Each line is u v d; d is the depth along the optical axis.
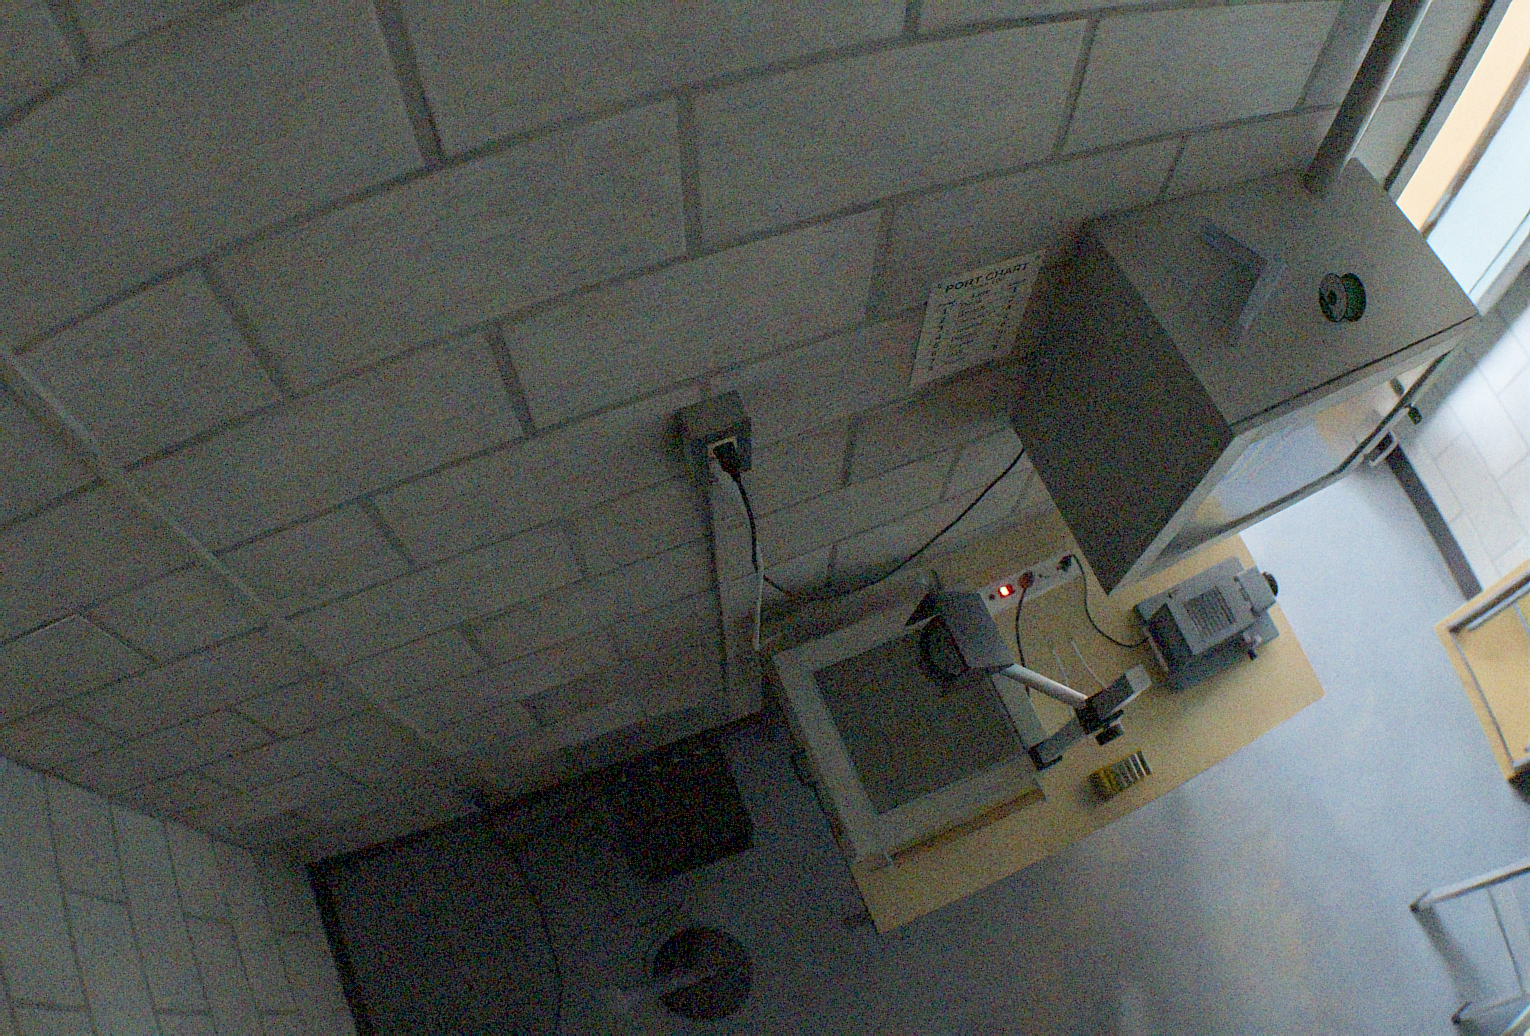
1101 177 1.008
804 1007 2.158
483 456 1.031
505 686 1.629
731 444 1.110
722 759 2.061
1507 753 2.282
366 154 0.637
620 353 0.971
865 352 1.150
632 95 0.694
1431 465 2.636
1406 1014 2.016
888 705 1.608
